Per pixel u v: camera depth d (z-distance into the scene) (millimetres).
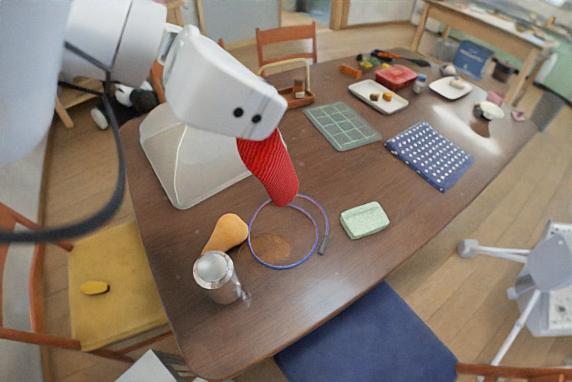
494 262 1247
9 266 929
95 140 1945
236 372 384
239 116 174
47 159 1756
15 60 76
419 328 658
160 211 601
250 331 431
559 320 768
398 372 577
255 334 428
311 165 705
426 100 957
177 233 563
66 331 988
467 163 709
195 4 2483
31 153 1533
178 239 553
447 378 557
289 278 500
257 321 444
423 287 1185
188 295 472
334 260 525
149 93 1788
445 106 936
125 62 161
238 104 168
